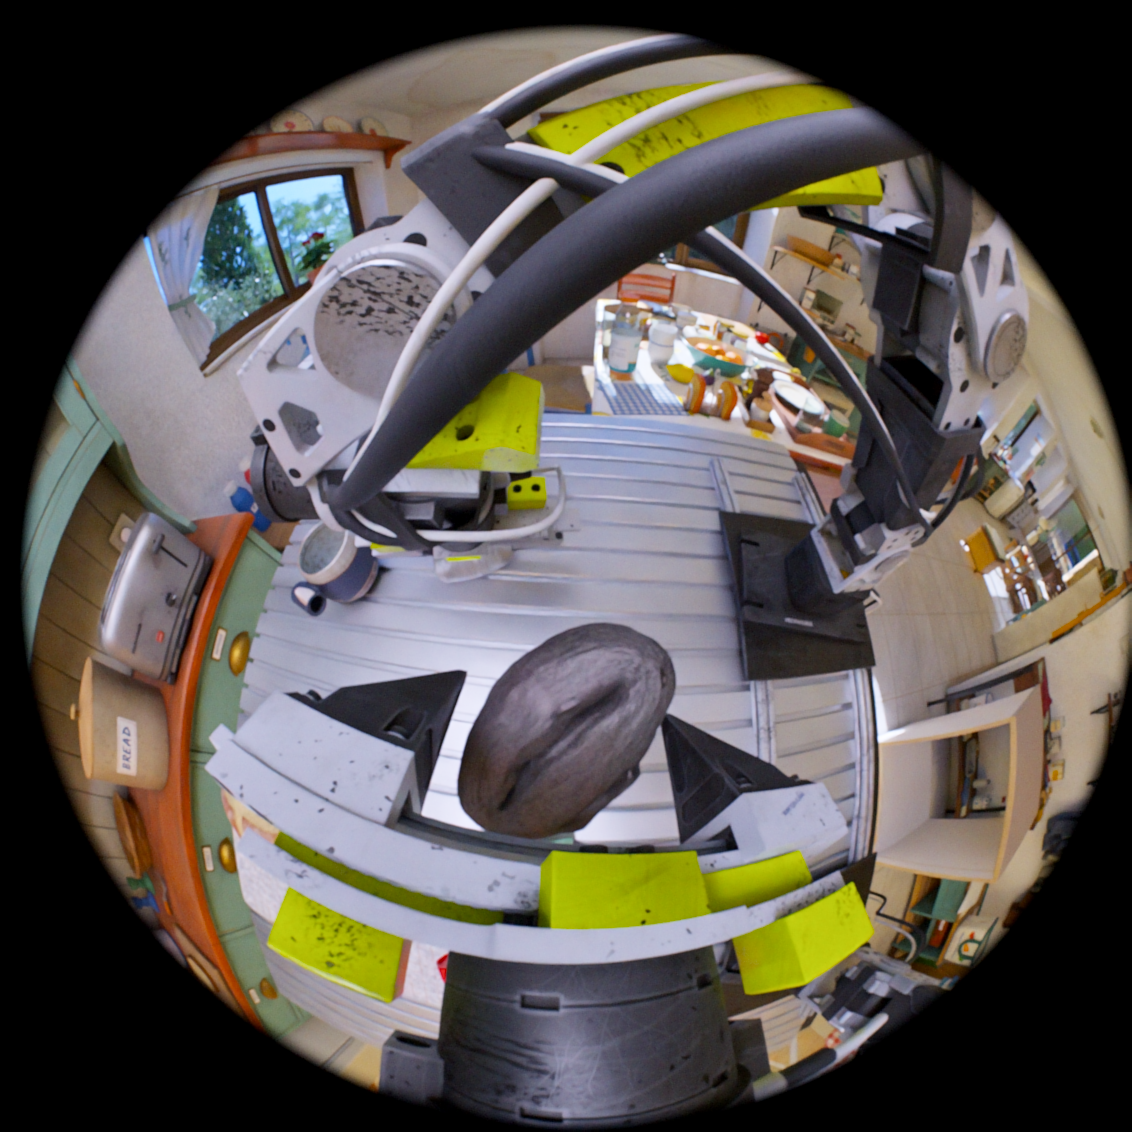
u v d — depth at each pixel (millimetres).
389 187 541
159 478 292
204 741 250
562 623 349
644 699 109
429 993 107
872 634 1224
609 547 396
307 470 89
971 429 62
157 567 197
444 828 55
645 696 109
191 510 441
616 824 251
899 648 1178
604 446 483
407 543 126
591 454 473
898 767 766
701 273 1472
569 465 461
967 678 1026
